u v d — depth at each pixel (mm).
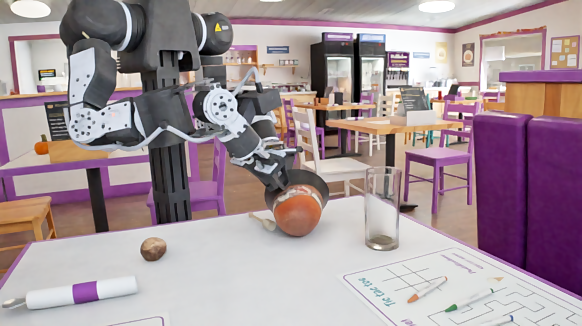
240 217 864
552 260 946
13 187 3378
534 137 915
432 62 9363
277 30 7766
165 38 760
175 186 856
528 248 1017
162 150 823
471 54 9038
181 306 507
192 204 2072
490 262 595
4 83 6030
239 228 796
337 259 638
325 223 809
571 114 960
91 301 517
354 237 729
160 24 746
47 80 8555
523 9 7505
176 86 598
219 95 578
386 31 8715
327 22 8118
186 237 753
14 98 3249
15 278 577
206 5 6398
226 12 6931
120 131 586
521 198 1006
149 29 729
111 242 732
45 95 3311
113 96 3584
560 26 6815
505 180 1038
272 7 6839
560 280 934
